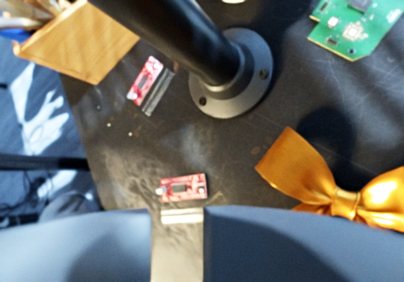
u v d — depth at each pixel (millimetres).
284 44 201
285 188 164
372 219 152
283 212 58
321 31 188
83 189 1386
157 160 245
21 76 1812
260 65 199
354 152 171
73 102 314
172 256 226
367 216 154
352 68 177
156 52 261
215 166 217
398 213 140
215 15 233
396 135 161
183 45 139
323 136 181
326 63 185
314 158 162
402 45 165
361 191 157
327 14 187
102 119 287
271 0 210
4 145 1815
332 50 184
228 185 209
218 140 218
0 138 1852
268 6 211
